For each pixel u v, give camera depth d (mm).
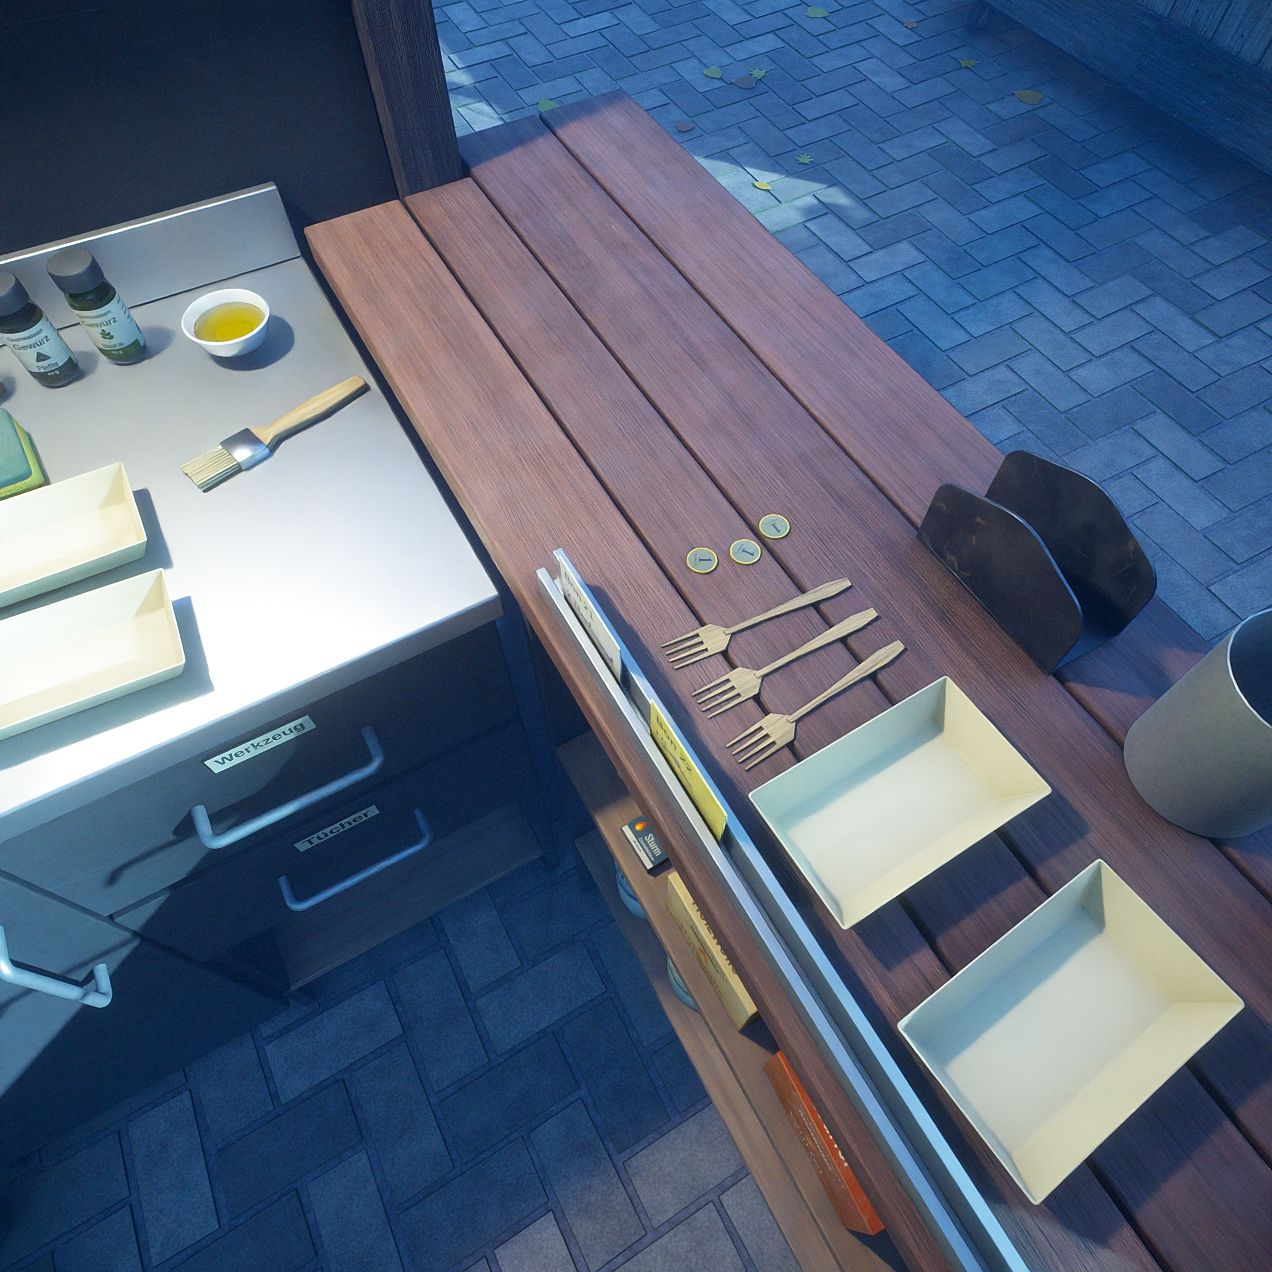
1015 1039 515
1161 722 561
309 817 921
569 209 943
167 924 926
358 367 889
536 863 1534
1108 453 2034
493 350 829
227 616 732
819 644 653
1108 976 533
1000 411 2107
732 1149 1310
